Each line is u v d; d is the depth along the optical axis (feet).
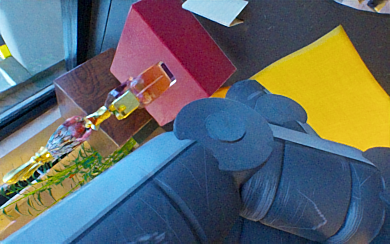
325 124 1.004
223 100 0.180
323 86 0.890
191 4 0.874
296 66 0.903
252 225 0.207
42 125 2.575
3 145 2.351
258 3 0.832
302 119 0.331
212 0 0.873
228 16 0.825
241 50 1.017
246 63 1.048
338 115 0.935
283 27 0.834
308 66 0.872
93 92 1.560
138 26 0.944
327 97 0.911
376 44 0.695
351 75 0.798
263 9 0.835
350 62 0.771
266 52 0.946
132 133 1.629
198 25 1.040
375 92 0.786
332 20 0.724
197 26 1.035
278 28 0.848
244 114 0.170
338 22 0.718
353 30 0.707
